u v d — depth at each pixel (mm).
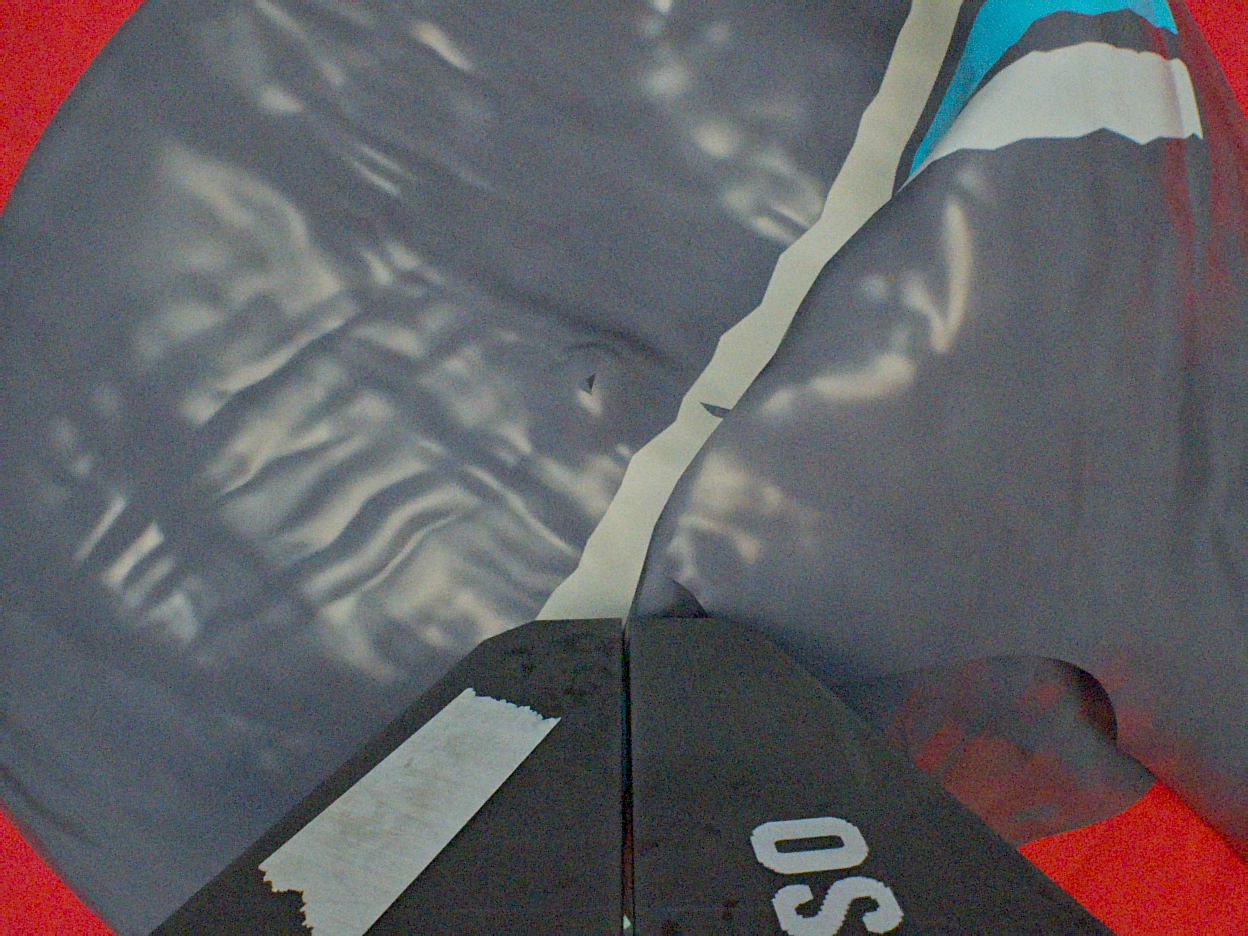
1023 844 177
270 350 123
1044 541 108
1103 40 90
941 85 109
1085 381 101
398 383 123
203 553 121
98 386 122
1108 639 118
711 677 79
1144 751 139
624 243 134
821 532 100
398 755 66
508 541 119
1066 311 95
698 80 137
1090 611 115
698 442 121
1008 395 96
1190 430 116
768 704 74
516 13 132
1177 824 176
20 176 123
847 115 127
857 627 104
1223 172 110
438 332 124
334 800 61
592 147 135
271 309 123
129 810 126
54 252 120
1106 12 90
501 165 131
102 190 120
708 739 69
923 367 92
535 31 133
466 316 125
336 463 122
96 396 122
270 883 52
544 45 134
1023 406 98
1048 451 103
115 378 122
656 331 130
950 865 53
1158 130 97
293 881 52
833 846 56
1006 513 104
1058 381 99
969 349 92
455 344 124
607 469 120
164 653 121
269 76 122
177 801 125
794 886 52
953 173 88
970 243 89
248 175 122
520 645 86
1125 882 177
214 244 122
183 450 122
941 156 90
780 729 70
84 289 120
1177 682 124
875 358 92
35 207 120
